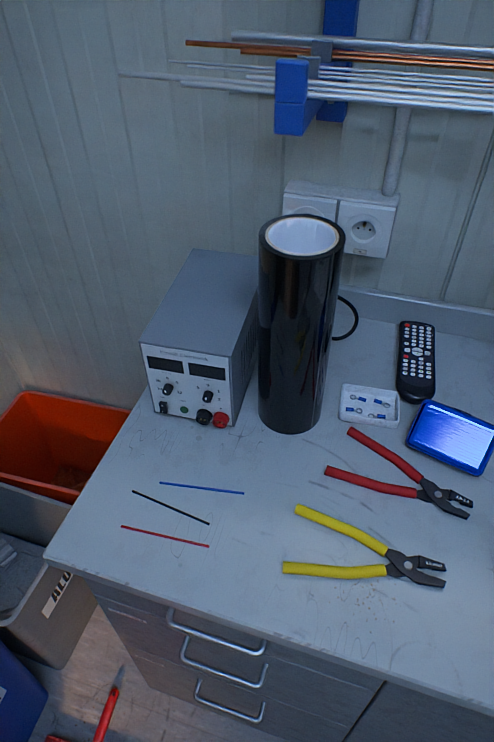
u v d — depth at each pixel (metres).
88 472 1.704
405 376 0.812
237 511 0.667
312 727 0.956
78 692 1.293
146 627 0.826
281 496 0.683
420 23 0.614
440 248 0.826
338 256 0.556
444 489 0.680
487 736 0.671
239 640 0.717
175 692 1.140
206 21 0.703
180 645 0.839
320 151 0.778
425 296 0.896
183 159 0.858
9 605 1.293
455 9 0.611
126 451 0.738
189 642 0.808
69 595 1.252
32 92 0.859
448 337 0.908
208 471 0.712
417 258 0.850
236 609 0.579
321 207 0.781
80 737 1.226
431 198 0.775
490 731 0.653
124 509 0.671
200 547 0.633
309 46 0.685
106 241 1.037
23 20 0.780
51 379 1.465
